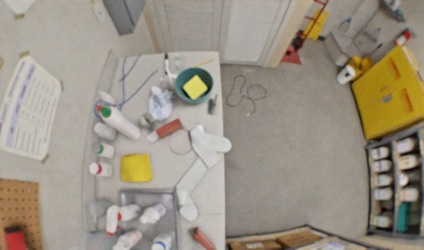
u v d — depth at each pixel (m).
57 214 0.388
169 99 0.721
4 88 0.199
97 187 0.643
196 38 1.481
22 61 0.242
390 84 1.068
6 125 0.218
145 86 0.776
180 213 0.624
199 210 0.628
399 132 1.197
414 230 0.617
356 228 1.323
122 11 0.654
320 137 1.643
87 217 0.540
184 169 0.672
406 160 0.898
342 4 1.300
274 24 1.233
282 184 1.513
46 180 0.367
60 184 0.433
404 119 0.914
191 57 0.823
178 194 0.614
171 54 0.830
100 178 0.654
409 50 0.730
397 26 0.831
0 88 0.185
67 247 0.386
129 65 0.815
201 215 0.623
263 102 1.745
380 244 0.925
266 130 1.660
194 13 1.181
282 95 1.774
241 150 1.605
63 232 0.392
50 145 0.401
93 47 0.598
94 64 0.632
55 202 0.391
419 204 0.646
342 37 1.857
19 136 0.266
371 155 1.477
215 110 0.741
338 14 1.491
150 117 0.668
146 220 0.442
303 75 1.865
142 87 0.775
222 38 1.467
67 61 0.449
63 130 0.469
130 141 0.702
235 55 1.714
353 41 1.847
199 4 1.084
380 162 1.314
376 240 1.014
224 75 1.832
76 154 0.543
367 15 1.256
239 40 1.488
